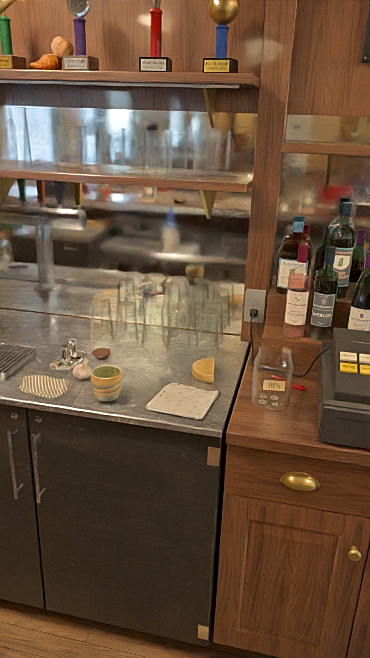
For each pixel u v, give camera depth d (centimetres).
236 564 156.1
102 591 172.4
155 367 171.1
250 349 187.7
